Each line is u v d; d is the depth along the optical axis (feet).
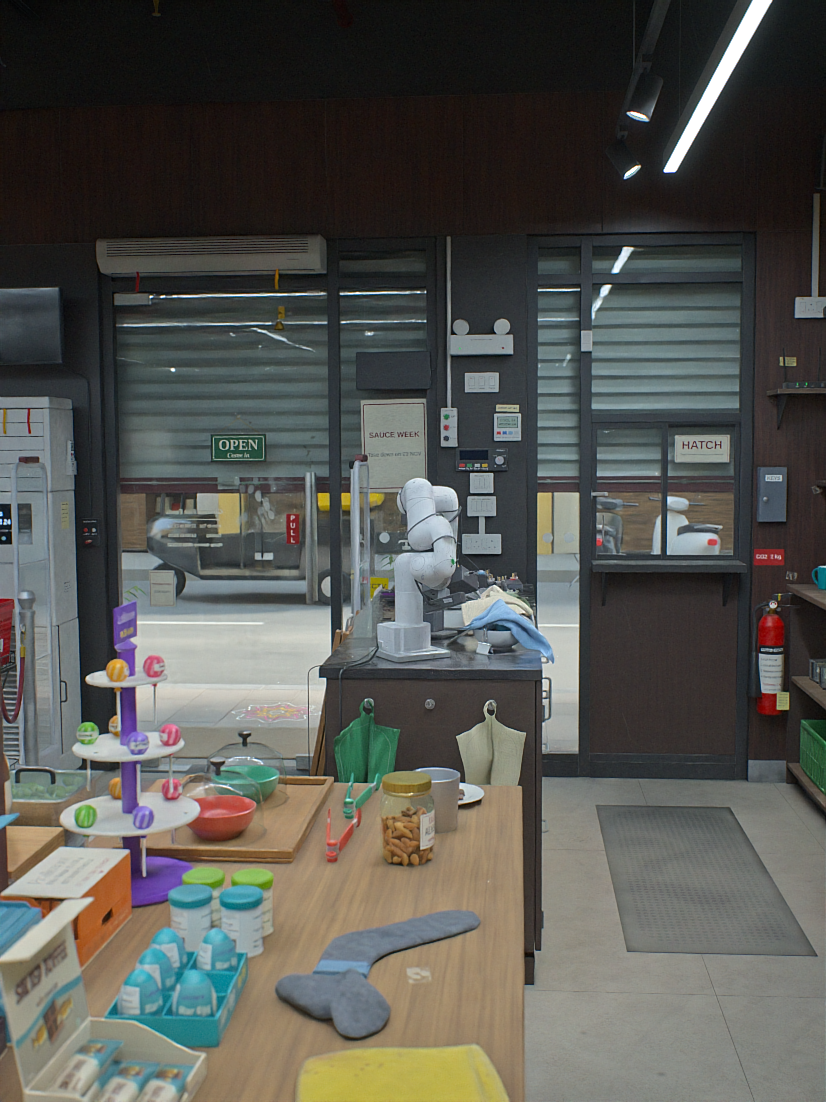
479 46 17.282
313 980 4.278
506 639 11.799
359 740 10.838
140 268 17.557
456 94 17.362
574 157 17.299
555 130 17.290
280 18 17.478
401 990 4.397
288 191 17.669
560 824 15.865
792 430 17.356
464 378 17.677
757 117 17.051
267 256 17.271
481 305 17.573
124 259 17.442
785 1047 9.882
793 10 16.893
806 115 16.994
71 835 6.272
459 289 17.580
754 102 17.038
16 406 17.032
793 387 16.722
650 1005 10.661
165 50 17.649
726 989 10.965
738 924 12.437
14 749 17.527
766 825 15.756
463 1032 4.075
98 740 5.492
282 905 5.229
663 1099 9.103
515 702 10.882
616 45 17.127
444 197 17.493
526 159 17.356
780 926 12.374
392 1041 4.014
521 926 4.988
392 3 17.333
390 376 17.860
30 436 17.243
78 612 18.433
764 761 17.765
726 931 12.258
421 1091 3.620
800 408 17.322
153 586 18.536
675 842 15.061
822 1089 9.220
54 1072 3.577
